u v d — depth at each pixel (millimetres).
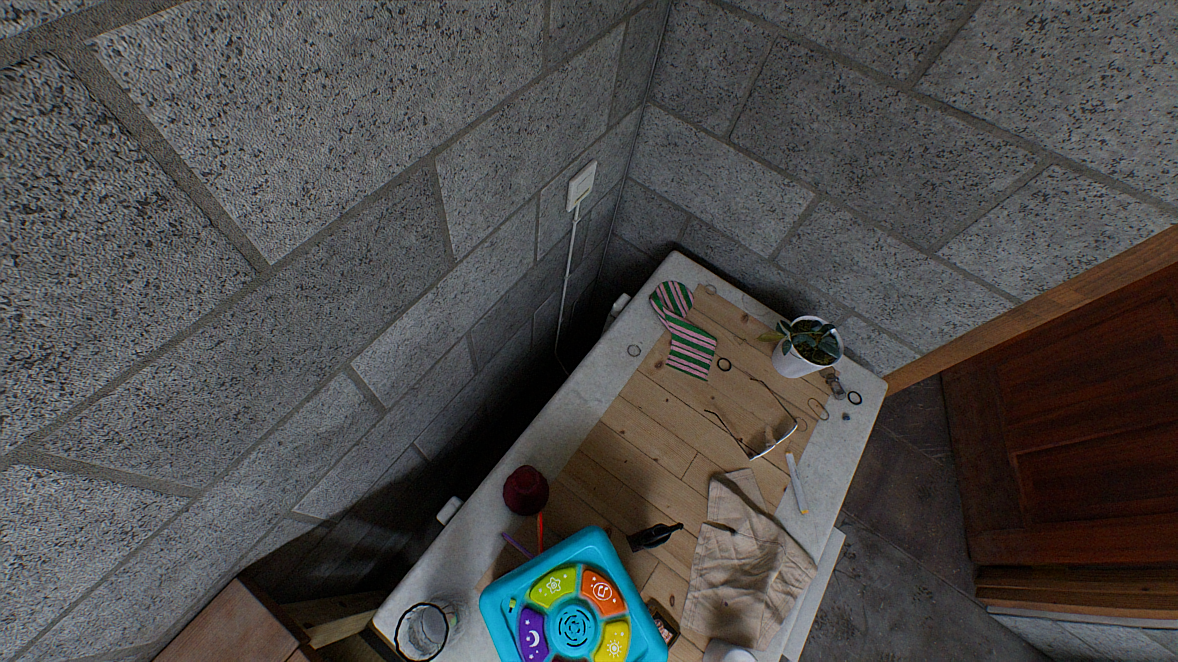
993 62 623
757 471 907
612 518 841
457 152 577
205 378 455
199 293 396
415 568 776
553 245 1059
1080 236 700
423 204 583
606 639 579
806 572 817
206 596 695
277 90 352
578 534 644
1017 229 741
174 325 394
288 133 379
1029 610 1491
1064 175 662
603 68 758
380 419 840
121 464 433
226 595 707
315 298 519
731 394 981
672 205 1163
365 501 1011
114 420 401
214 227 374
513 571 618
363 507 1022
